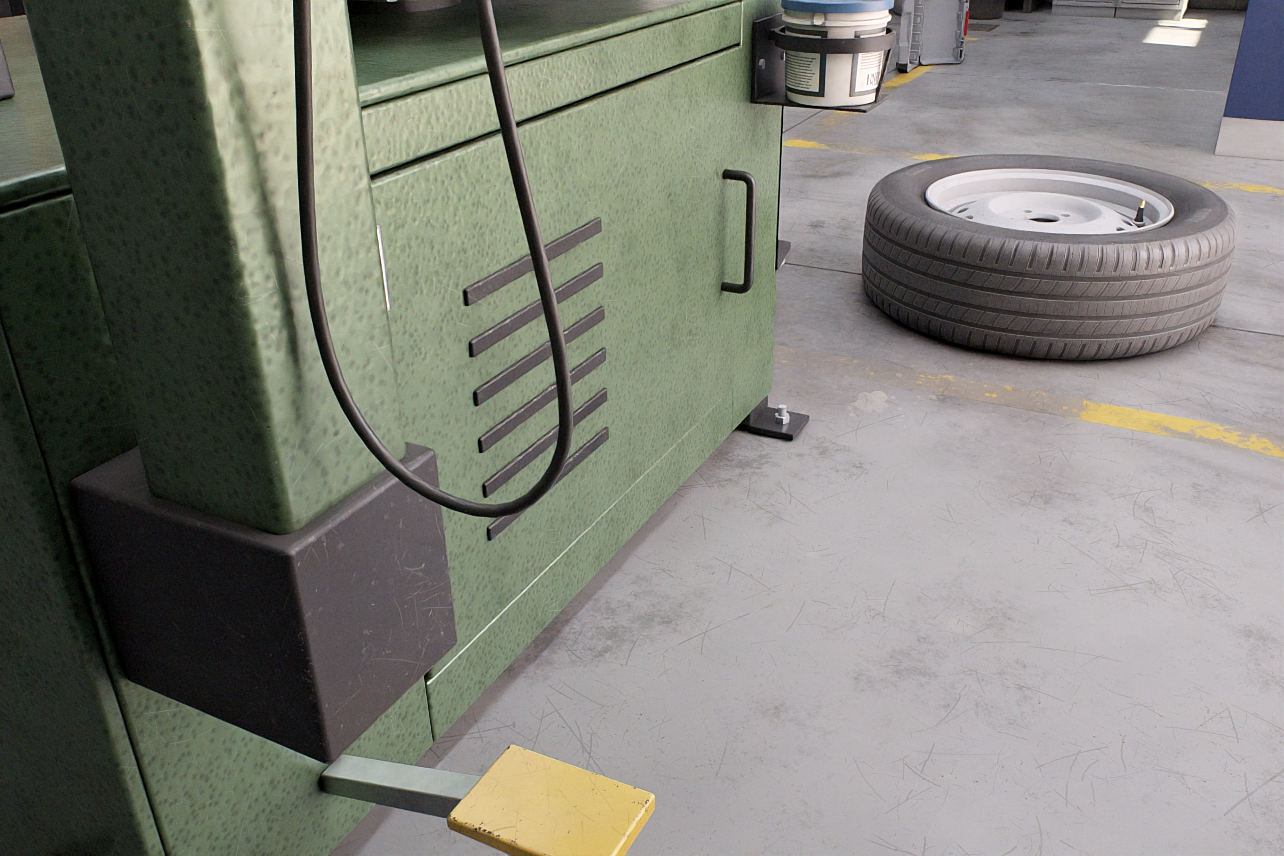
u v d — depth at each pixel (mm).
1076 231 1852
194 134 455
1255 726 1040
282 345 515
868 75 1285
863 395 1684
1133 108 3493
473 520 966
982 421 1602
